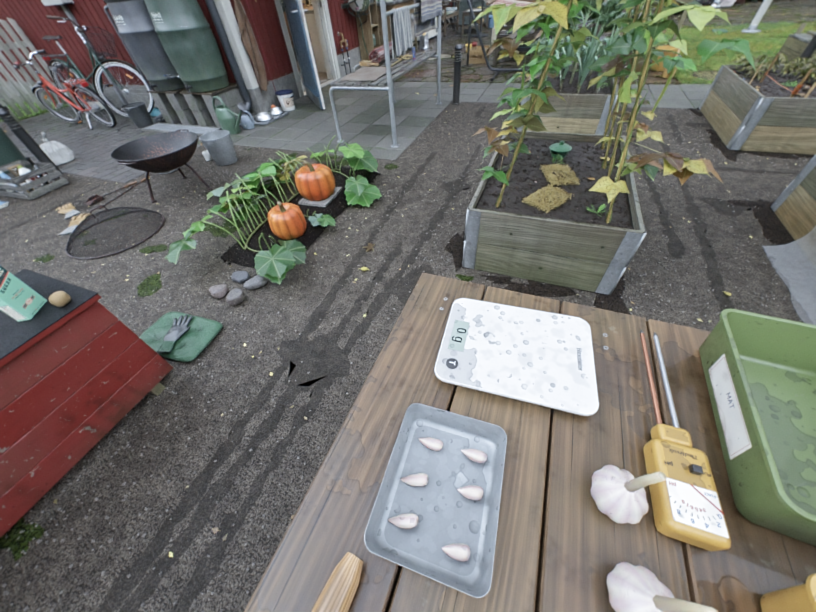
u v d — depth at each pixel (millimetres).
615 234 1419
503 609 294
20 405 992
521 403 431
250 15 3919
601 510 329
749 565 305
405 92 4786
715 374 411
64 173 3382
